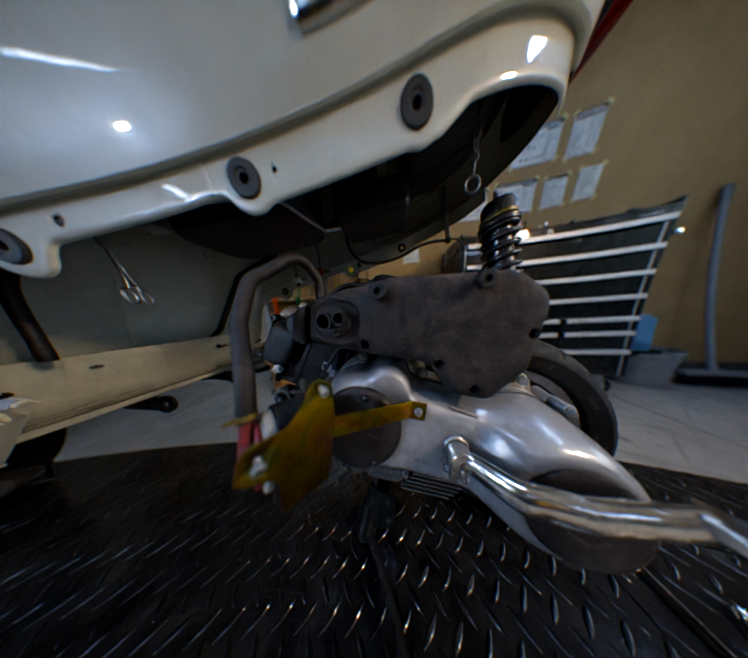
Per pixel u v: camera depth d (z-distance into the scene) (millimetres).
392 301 205
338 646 287
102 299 428
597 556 205
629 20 1273
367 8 152
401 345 214
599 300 1058
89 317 417
